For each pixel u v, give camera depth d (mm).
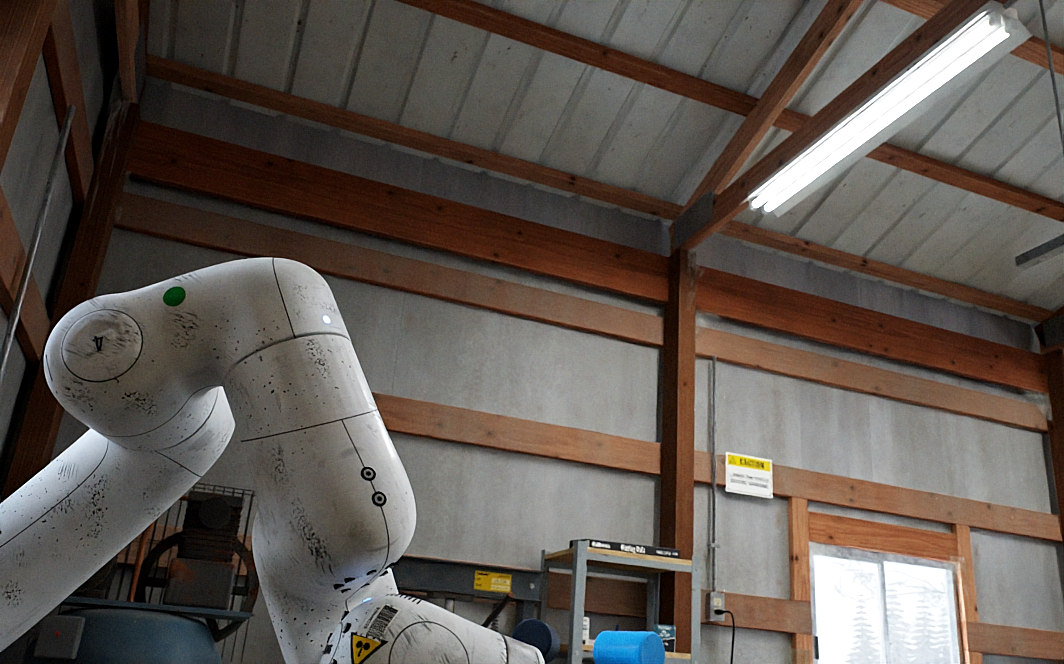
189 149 3439
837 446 4324
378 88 3623
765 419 4207
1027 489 4730
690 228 4083
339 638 451
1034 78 3775
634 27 3463
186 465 586
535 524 3605
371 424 495
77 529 576
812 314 4414
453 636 458
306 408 478
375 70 3555
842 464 4302
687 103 3775
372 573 473
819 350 4464
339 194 3625
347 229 3678
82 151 2921
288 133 3707
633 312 4053
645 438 3924
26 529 570
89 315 487
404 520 475
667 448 3837
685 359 3914
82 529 576
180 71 3452
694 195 4112
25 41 1586
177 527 3059
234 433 3262
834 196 4245
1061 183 4257
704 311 4172
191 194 3470
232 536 2577
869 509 4239
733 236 4390
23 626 565
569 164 3999
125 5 2814
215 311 498
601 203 4200
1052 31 3579
